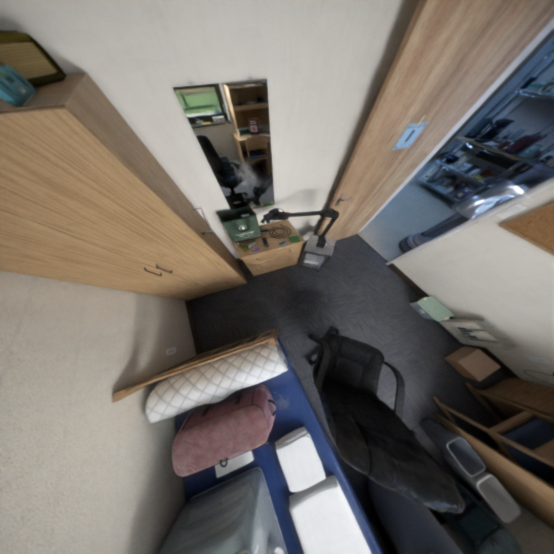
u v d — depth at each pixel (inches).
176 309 62.58
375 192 58.07
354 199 57.62
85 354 29.35
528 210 37.07
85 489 22.06
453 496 19.76
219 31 19.83
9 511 16.91
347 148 41.58
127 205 20.88
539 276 40.27
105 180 17.40
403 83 27.54
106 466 24.94
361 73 28.03
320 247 63.44
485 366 55.58
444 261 58.52
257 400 33.38
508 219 40.38
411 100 30.81
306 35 22.23
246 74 23.90
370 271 82.45
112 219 22.11
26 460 19.15
